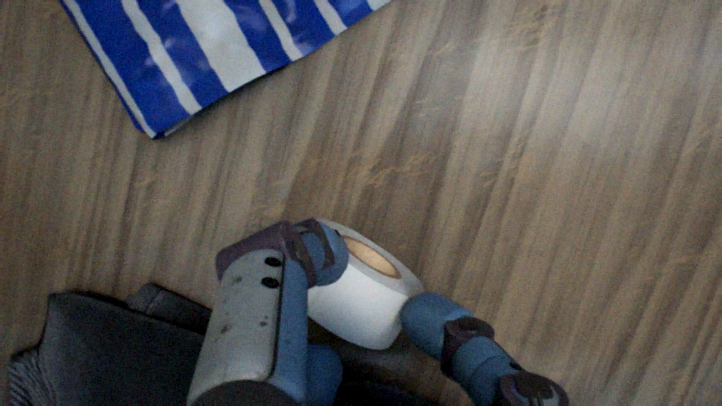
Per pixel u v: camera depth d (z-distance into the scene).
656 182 0.217
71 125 0.244
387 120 0.227
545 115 0.219
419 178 0.228
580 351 0.229
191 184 0.241
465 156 0.225
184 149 0.239
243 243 0.115
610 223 0.221
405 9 0.220
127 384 0.225
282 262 0.106
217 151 0.237
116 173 0.244
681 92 0.211
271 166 0.235
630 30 0.211
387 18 0.221
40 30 0.240
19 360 0.257
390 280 0.193
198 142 0.238
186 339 0.223
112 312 0.229
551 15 0.214
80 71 0.240
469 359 0.148
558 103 0.218
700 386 0.225
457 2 0.217
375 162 0.230
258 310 0.089
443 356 0.162
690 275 0.220
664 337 0.224
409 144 0.227
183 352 0.222
